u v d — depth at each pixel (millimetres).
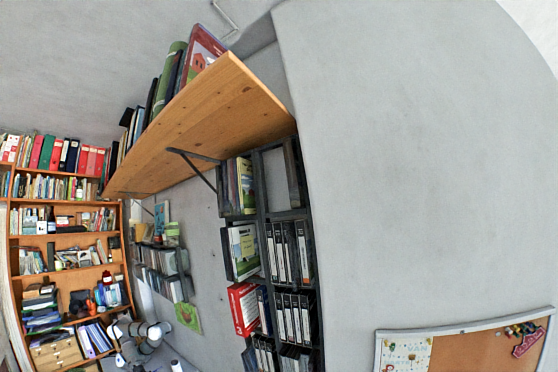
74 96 571
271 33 604
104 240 1191
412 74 255
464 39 181
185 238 866
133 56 533
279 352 393
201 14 454
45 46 258
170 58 416
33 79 333
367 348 258
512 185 151
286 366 367
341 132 336
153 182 822
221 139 492
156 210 1031
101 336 759
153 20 412
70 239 907
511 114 146
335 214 333
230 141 517
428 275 226
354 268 302
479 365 119
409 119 264
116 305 990
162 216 968
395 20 263
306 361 355
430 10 212
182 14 430
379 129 295
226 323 678
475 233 187
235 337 645
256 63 697
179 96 277
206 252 763
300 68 396
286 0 446
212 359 733
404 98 268
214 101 314
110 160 788
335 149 341
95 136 1003
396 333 225
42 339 395
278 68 628
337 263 320
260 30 582
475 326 147
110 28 361
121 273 1211
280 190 581
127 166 535
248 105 349
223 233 516
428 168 244
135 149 428
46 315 459
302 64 394
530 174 129
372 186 299
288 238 403
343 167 331
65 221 793
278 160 594
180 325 913
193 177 854
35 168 614
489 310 146
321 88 364
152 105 441
